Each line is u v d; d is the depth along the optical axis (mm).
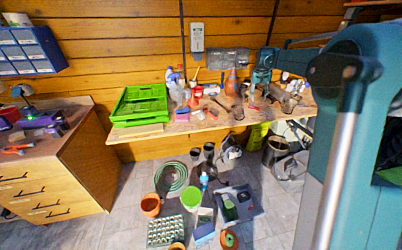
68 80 1176
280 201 1468
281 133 1762
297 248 273
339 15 1326
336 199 150
